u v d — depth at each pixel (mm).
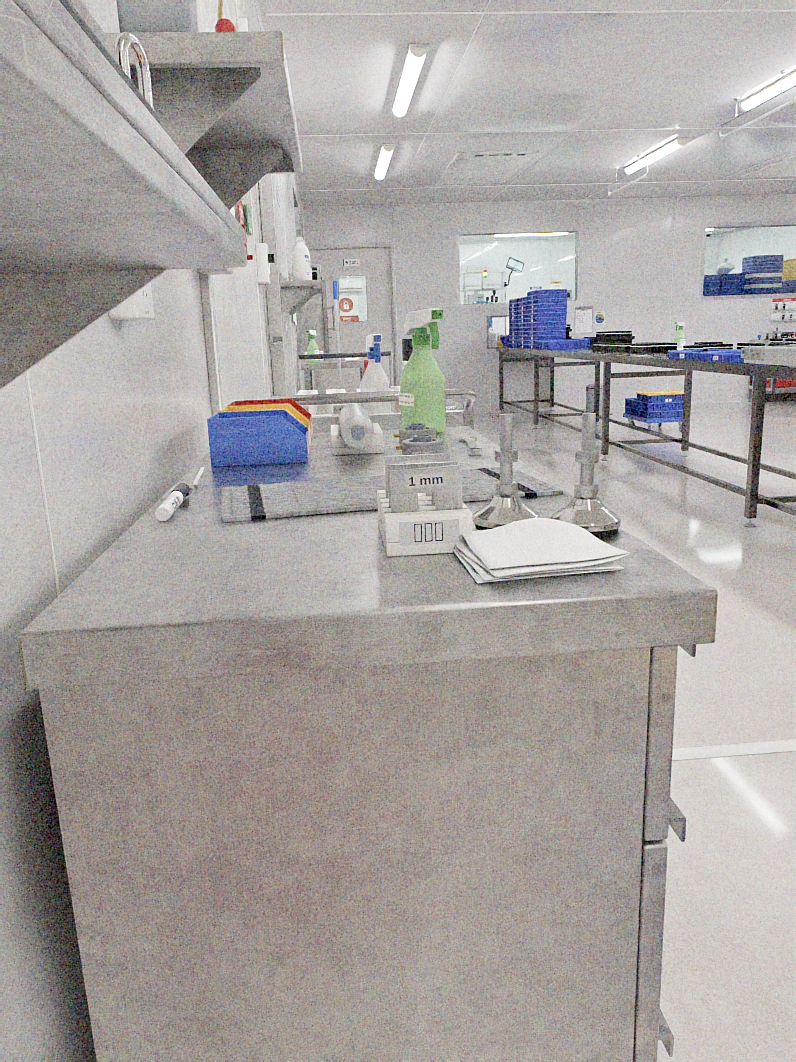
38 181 183
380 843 573
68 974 668
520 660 549
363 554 656
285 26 3800
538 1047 628
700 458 6021
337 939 589
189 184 256
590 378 9884
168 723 538
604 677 557
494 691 553
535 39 4095
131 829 554
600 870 594
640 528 4031
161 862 562
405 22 3806
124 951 576
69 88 136
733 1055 1124
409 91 4722
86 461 793
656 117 5744
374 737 553
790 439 6794
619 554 586
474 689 551
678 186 8700
